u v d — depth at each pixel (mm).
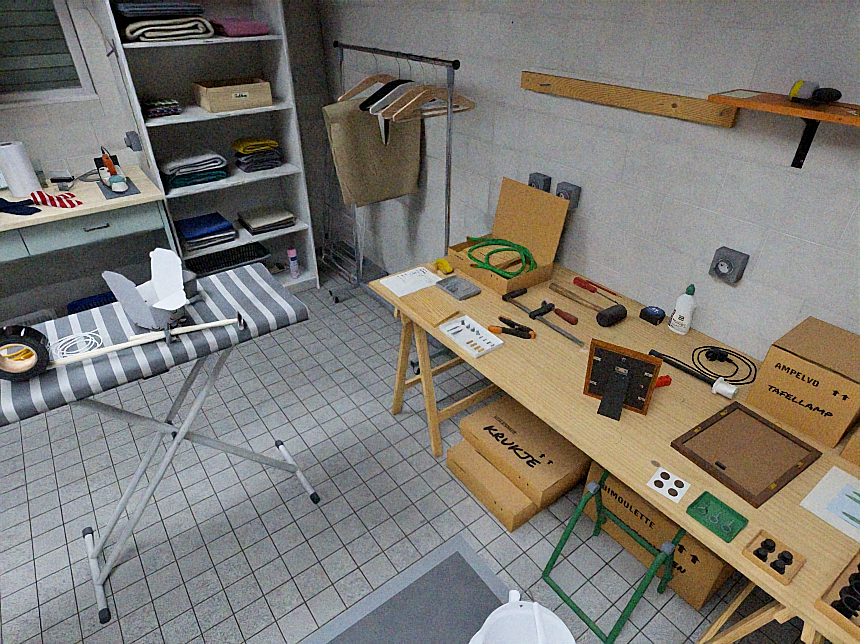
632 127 1724
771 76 1361
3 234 2202
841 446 1326
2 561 1859
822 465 1274
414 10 2408
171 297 1445
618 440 1344
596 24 1707
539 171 2116
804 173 1374
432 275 2096
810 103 1205
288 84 2812
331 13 2996
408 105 2077
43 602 1736
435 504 2059
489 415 2202
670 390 1509
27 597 1750
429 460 2248
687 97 1534
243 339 1518
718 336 1721
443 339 1729
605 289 1991
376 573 1819
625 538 1876
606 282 2025
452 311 1845
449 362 2501
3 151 2323
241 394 2611
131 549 1898
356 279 3477
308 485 2104
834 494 1199
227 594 1757
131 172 2756
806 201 1390
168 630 1660
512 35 1999
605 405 1408
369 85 2441
